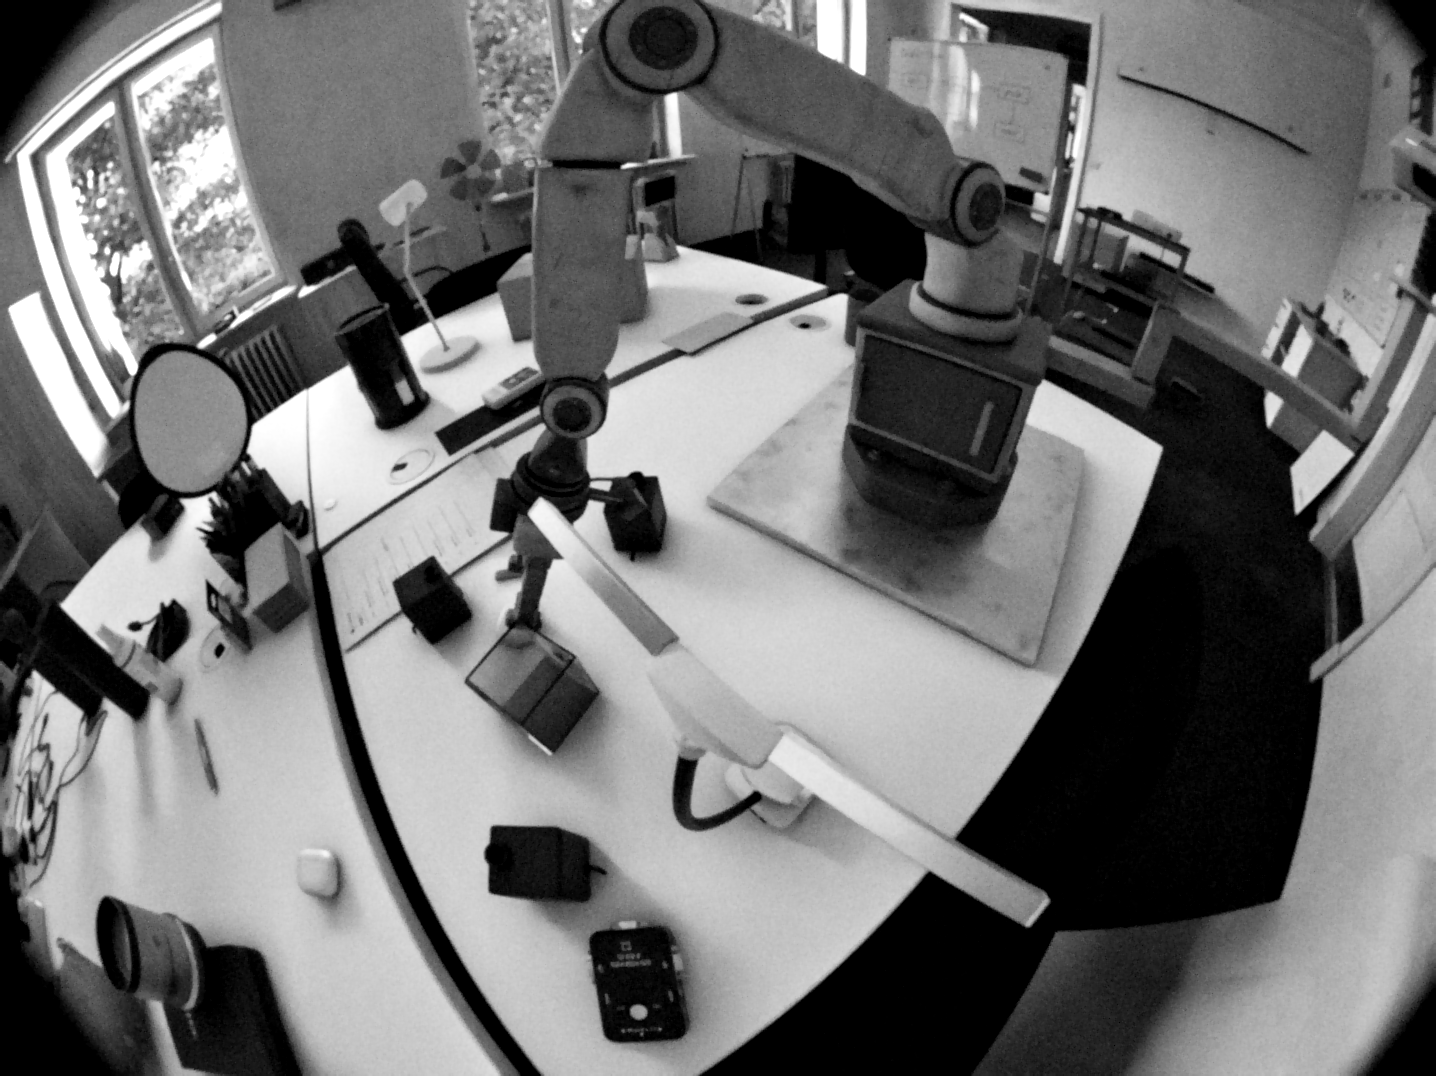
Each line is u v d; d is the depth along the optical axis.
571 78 0.185
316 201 1.702
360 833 0.311
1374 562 0.869
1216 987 0.214
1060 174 1.697
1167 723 0.299
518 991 0.254
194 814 0.271
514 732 0.419
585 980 0.268
